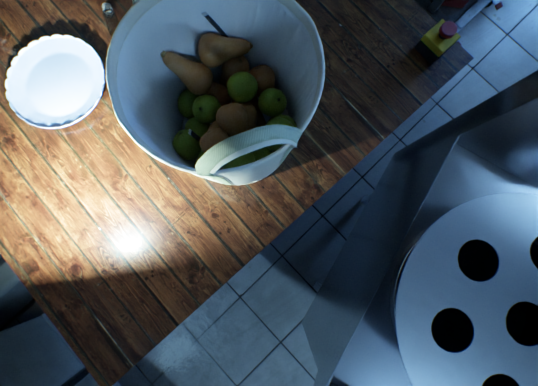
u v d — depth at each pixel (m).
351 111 0.735
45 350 1.099
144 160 0.721
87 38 0.764
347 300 0.810
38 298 0.680
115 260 0.691
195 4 0.519
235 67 0.627
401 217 0.777
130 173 0.717
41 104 0.736
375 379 0.690
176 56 0.565
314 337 0.892
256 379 1.336
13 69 0.735
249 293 1.385
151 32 0.510
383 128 0.729
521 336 0.805
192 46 0.605
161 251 0.693
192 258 0.690
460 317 0.854
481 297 0.590
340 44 0.759
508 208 0.612
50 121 0.723
